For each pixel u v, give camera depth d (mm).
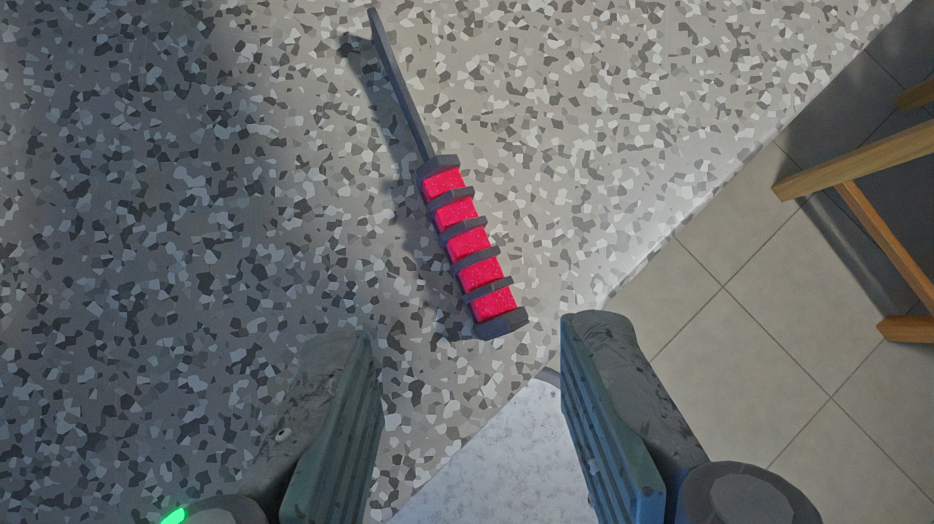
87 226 185
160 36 194
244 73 194
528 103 199
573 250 194
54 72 191
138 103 191
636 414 74
